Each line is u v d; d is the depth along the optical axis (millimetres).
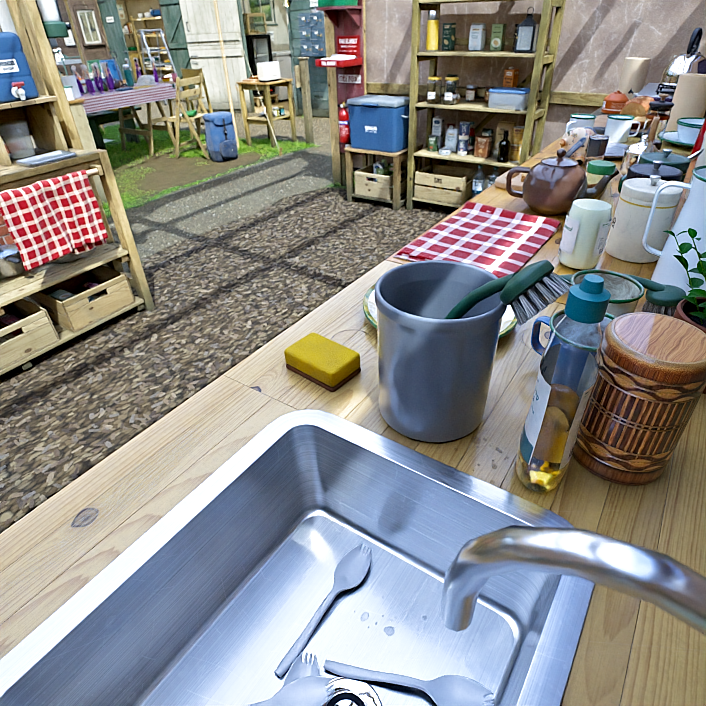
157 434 544
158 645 453
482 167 3436
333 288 2757
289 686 449
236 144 5389
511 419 547
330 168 4980
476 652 477
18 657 348
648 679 326
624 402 420
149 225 3737
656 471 455
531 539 165
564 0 2828
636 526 427
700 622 134
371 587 537
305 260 3085
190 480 488
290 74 9229
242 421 558
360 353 663
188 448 525
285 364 647
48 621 370
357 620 507
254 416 564
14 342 2081
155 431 548
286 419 555
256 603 526
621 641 348
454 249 931
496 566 175
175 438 538
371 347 674
